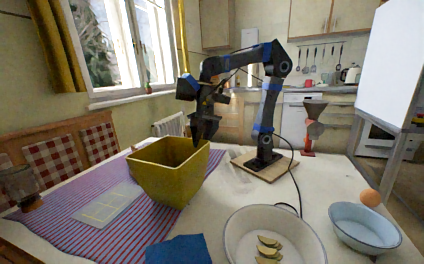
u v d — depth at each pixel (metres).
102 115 1.182
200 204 0.515
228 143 2.874
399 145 1.091
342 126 2.110
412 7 1.032
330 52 2.387
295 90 2.159
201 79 0.584
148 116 1.683
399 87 1.093
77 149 1.061
